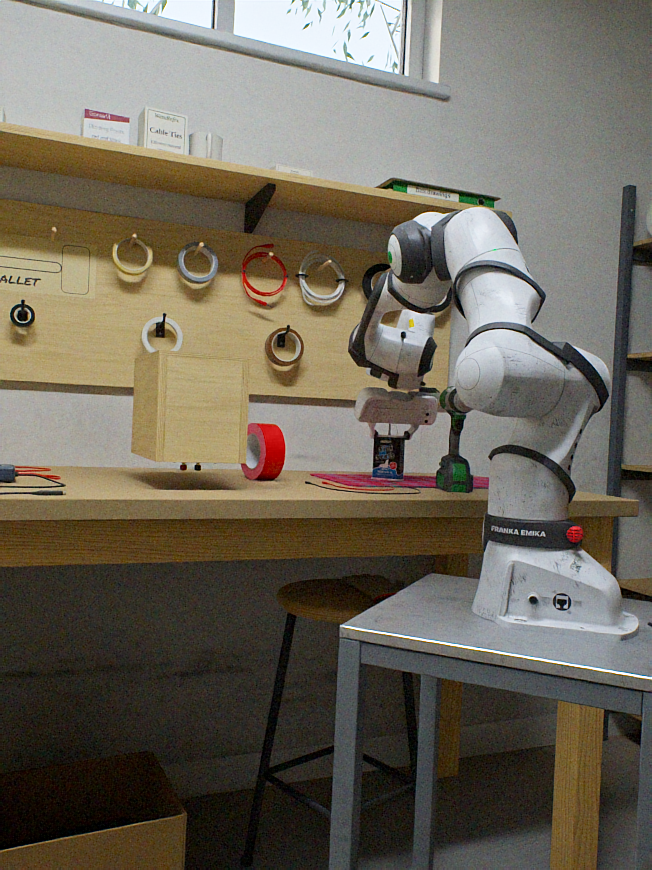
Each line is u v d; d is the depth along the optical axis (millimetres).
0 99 1770
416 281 1260
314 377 2065
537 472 1023
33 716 1843
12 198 1786
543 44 2330
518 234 2320
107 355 1859
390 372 1641
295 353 2023
